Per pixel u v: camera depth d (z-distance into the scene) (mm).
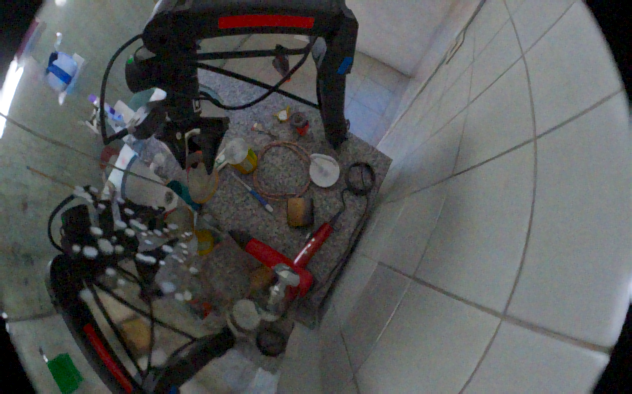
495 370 63
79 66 261
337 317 429
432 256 216
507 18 148
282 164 629
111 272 67
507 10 144
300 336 413
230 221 606
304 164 629
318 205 613
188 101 238
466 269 147
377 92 1609
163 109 201
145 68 175
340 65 269
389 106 1591
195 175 310
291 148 630
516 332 65
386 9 1095
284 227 604
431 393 98
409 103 877
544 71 81
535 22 75
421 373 124
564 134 62
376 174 627
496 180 150
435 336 138
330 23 204
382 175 626
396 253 323
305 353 353
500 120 165
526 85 116
